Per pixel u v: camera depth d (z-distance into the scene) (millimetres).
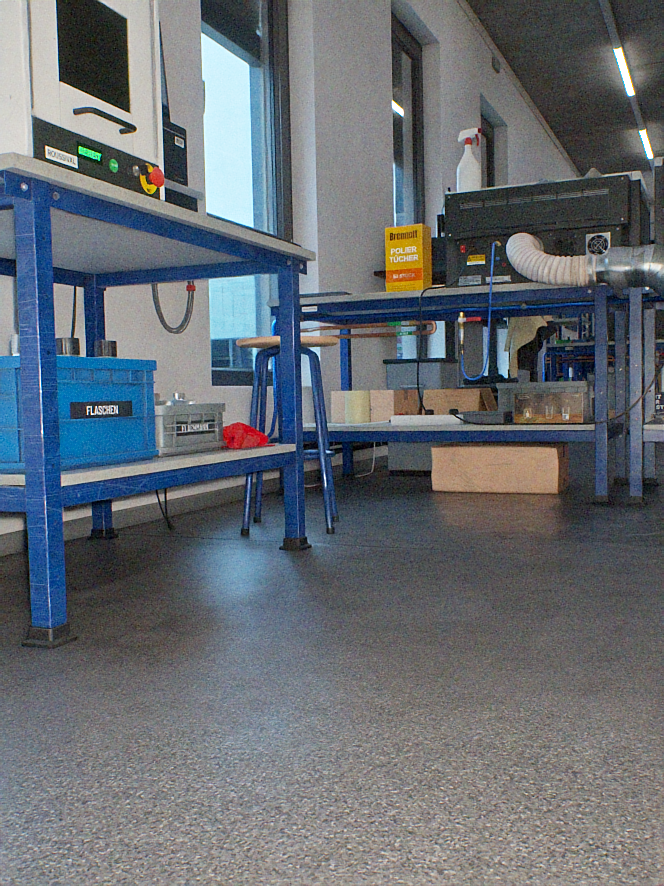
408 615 1760
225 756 1089
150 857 853
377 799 965
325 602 1885
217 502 3629
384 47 5444
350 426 3775
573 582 2028
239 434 2322
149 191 1875
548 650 1503
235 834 894
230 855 854
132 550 2584
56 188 1607
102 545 2684
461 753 1083
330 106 4693
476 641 1566
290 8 4527
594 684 1325
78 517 2857
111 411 1853
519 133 9102
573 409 3524
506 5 7247
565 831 886
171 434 2092
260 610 1827
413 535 2745
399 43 6122
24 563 2414
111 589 2060
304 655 1505
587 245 3468
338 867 828
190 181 3456
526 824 902
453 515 3171
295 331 2504
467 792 977
